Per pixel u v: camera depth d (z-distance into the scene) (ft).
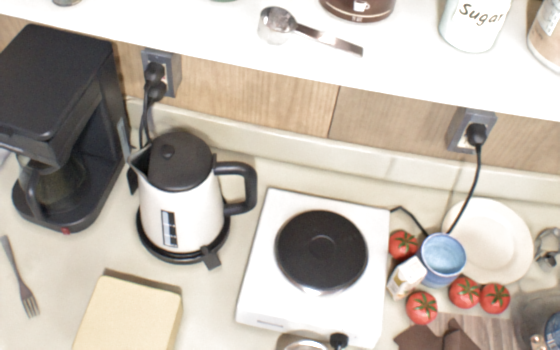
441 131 2.949
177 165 2.436
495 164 3.032
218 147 3.406
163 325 2.176
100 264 2.620
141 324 2.167
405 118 2.945
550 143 2.824
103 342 2.067
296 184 3.205
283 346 2.315
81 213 2.747
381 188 3.202
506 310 2.470
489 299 2.423
